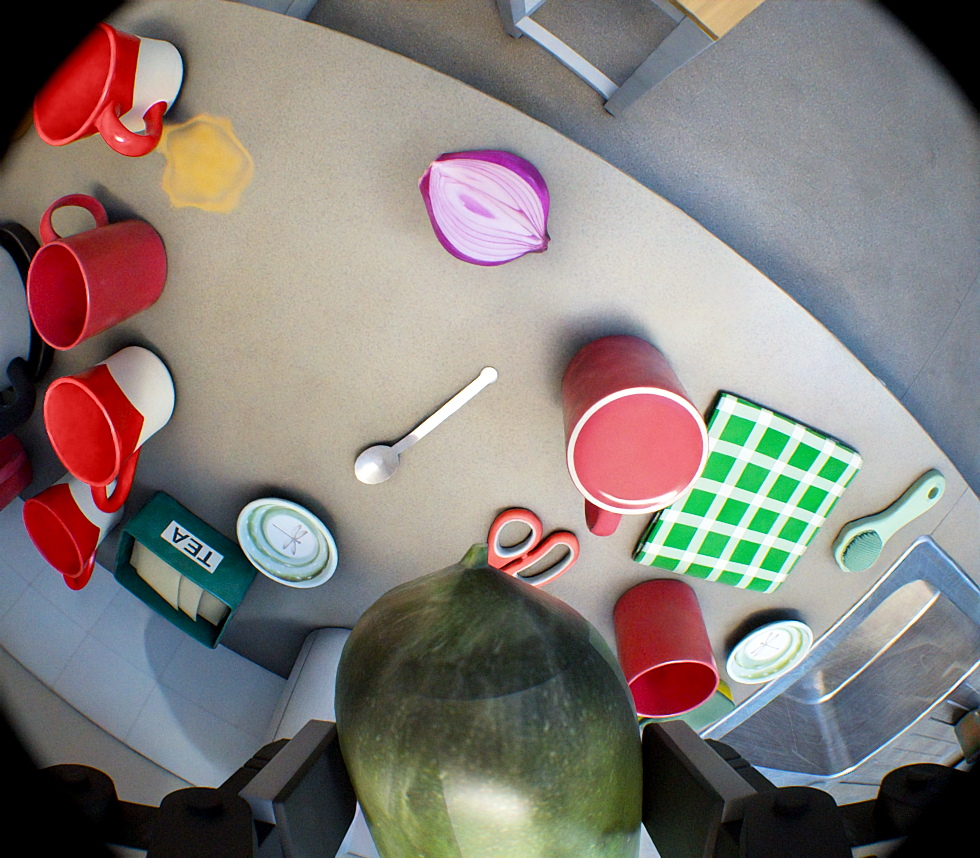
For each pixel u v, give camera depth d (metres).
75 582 0.415
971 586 0.454
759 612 0.474
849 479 0.388
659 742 0.079
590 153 0.312
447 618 0.072
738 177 1.078
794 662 0.480
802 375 0.367
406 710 0.063
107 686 0.413
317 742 0.075
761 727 0.700
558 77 1.011
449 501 0.434
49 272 0.285
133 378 0.349
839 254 1.127
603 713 0.067
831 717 0.762
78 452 0.343
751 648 0.487
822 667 0.757
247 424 0.416
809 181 1.056
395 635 0.072
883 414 0.374
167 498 0.450
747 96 0.983
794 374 0.367
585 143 1.079
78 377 0.301
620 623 0.445
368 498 0.439
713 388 0.377
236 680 0.528
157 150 0.314
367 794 0.066
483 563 0.081
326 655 0.476
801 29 0.870
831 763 0.684
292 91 0.298
